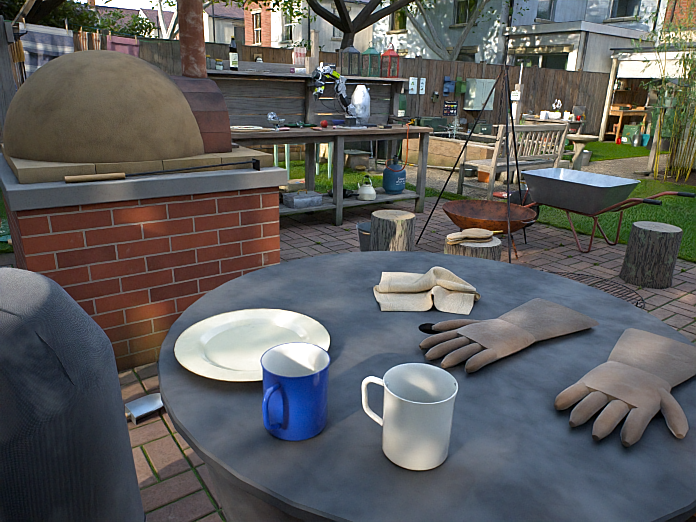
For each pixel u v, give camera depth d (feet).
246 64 14.723
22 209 6.266
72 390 2.880
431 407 1.757
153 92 7.461
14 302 2.921
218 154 8.246
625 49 43.157
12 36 9.010
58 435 2.782
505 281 3.738
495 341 2.673
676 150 29.980
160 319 7.780
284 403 1.924
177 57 23.985
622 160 34.230
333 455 1.923
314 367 2.139
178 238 7.589
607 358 2.696
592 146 42.798
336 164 15.339
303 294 3.387
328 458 1.907
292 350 2.132
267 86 15.282
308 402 1.937
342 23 35.927
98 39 18.543
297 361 2.151
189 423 2.076
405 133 16.817
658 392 2.277
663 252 11.370
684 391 2.418
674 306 10.681
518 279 3.786
